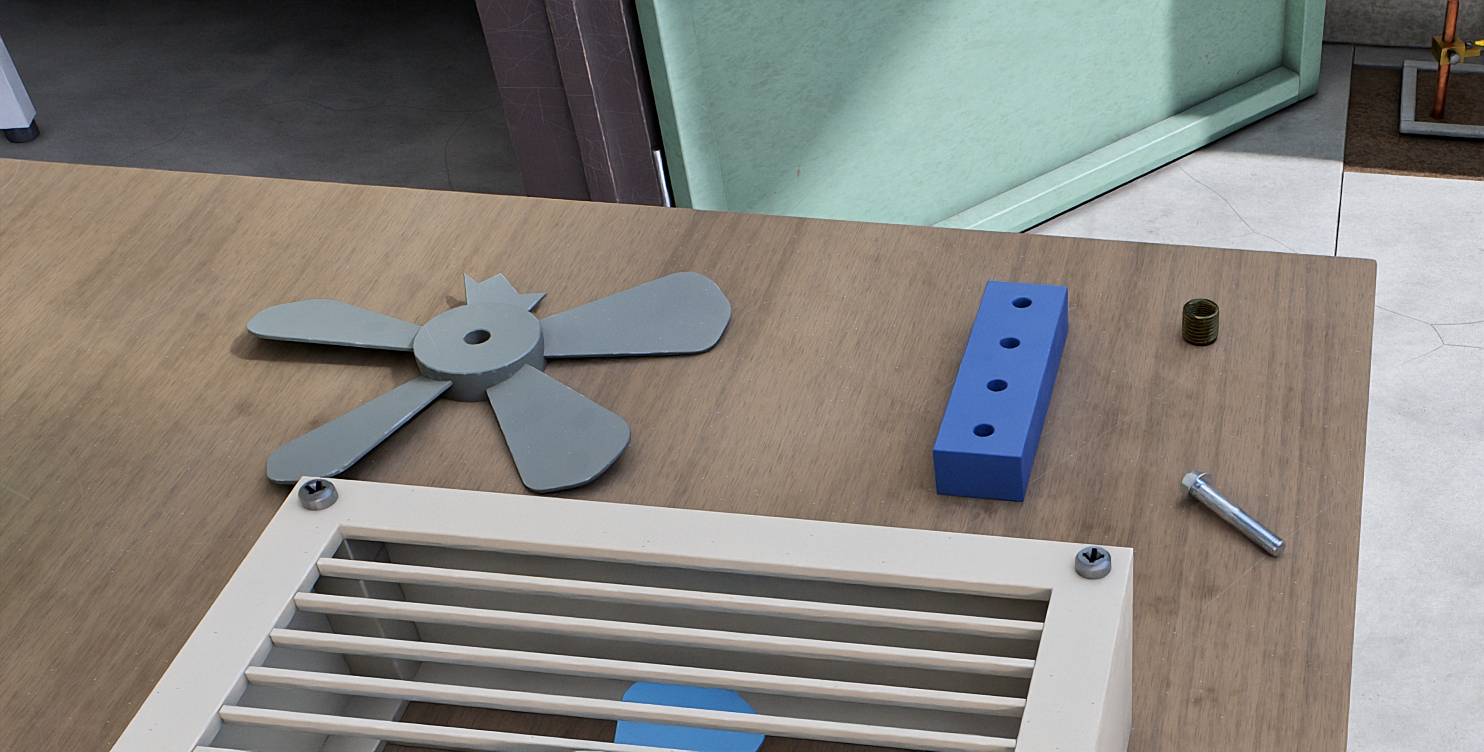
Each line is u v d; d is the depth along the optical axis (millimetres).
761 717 419
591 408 589
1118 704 461
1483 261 2224
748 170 1957
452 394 606
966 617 443
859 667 499
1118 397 612
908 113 2066
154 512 568
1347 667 524
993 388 590
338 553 472
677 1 1749
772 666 503
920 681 500
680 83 1800
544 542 460
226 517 566
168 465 584
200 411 603
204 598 541
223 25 2630
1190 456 590
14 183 702
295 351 627
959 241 677
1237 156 2393
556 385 599
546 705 423
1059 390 614
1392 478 1934
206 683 425
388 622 495
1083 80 2226
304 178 2340
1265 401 611
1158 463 588
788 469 584
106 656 524
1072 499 575
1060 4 2133
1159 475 583
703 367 622
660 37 1759
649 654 506
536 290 653
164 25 2629
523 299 641
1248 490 578
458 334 614
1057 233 2261
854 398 610
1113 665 439
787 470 584
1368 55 2588
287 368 620
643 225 684
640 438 595
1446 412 2014
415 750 499
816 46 1930
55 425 598
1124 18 2216
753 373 620
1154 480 582
